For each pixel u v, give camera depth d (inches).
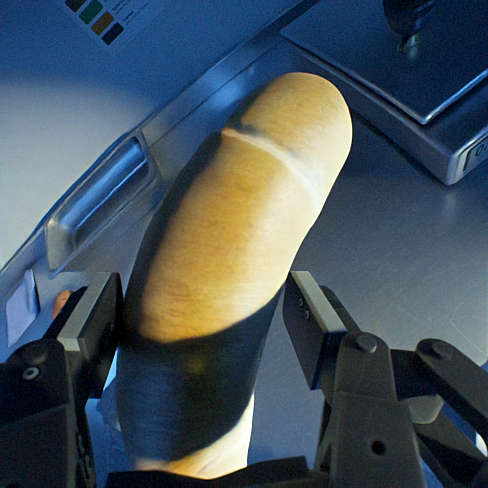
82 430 2.35
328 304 3.38
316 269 14.90
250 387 3.67
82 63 18.93
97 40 18.30
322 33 15.45
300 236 3.80
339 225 15.18
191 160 3.79
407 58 12.31
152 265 3.39
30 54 17.09
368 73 12.99
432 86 11.26
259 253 3.36
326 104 3.75
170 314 3.23
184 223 3.35
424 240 12.98
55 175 24.13
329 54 14.57
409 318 12.12
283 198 3.43
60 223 25.03
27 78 17.94
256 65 23.13
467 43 11.20
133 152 23.69
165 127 24.51
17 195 23.54
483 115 10.66
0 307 28.81
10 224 25.14
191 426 3.19
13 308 27.03
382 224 14.18
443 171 12.03
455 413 22.76
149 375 3.21
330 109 3.76
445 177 12.24
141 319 3.35
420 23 10.88
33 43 16.77
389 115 13.09
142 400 3.24
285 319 4.32
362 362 2.45
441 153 11.24
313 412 12.39
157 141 25.17
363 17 14.53
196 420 3.20
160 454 3.20
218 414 3.29
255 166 3.35
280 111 3.65
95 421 17.50
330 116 3.75
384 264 13.47
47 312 24.12
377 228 14.23
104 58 19.40
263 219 3.34
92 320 2.81
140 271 3.49
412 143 12.96
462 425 20.05
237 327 3.37
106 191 25.00
